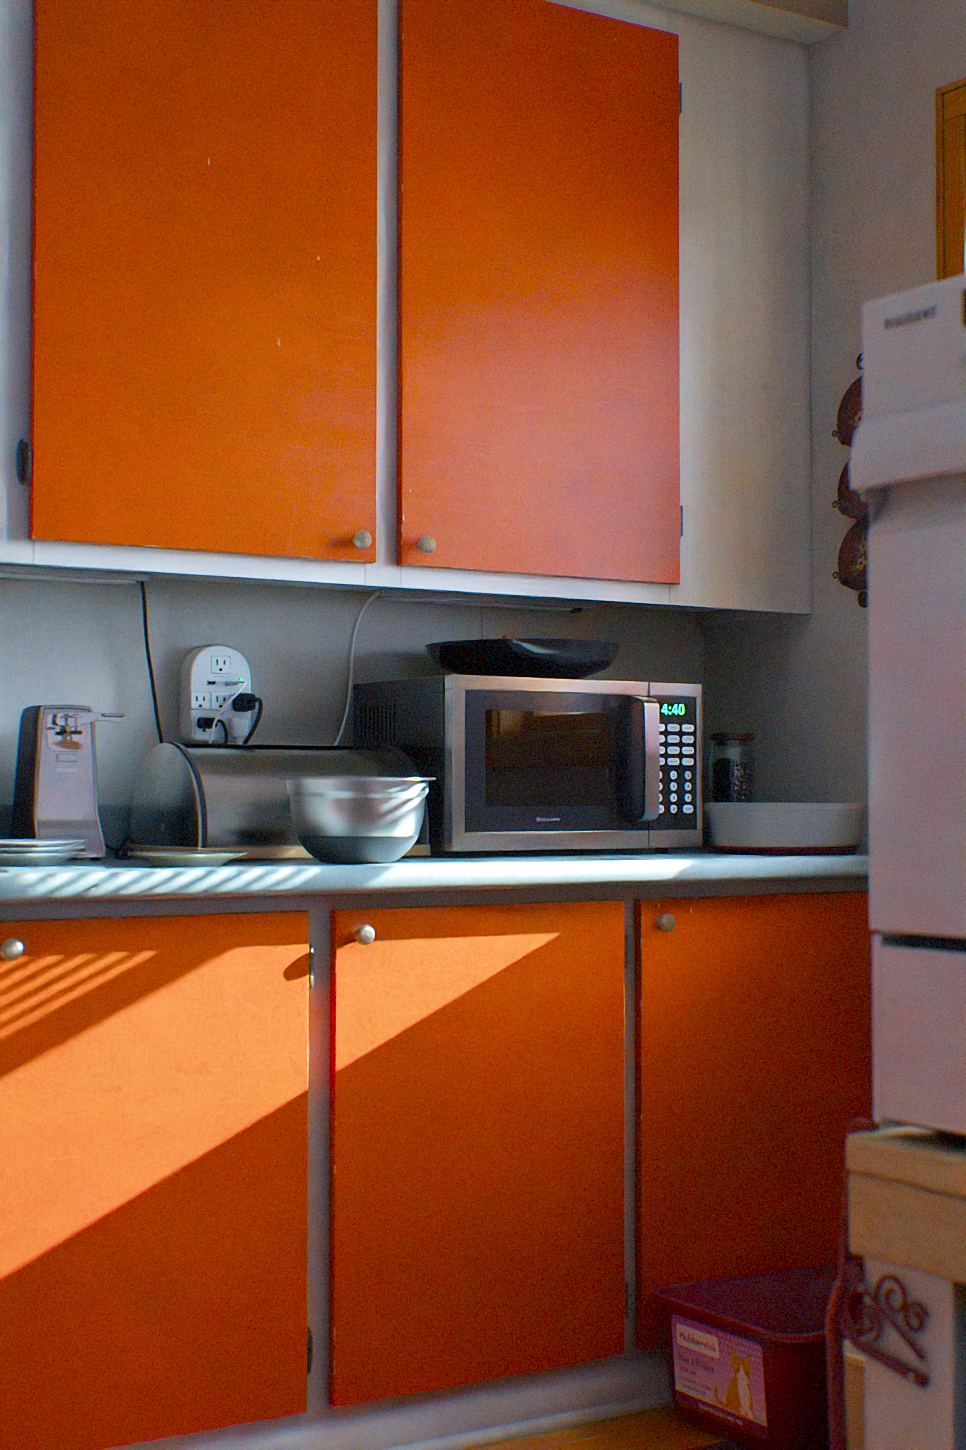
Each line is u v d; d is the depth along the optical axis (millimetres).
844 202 3604
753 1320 3158
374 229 3162
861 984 3362
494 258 3282
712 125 3561
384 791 2894
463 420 3240
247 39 3053
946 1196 1818
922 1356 1843
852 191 3587
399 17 3210
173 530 2964
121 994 2660
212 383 3005
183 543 2972
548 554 3322
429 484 3203
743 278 3589
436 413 3214
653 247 3458
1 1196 2565
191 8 3004
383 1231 2861
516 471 3293
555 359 3341
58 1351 2599
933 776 1852
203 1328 2708
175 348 2974
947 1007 1835
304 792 2914
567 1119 3036
